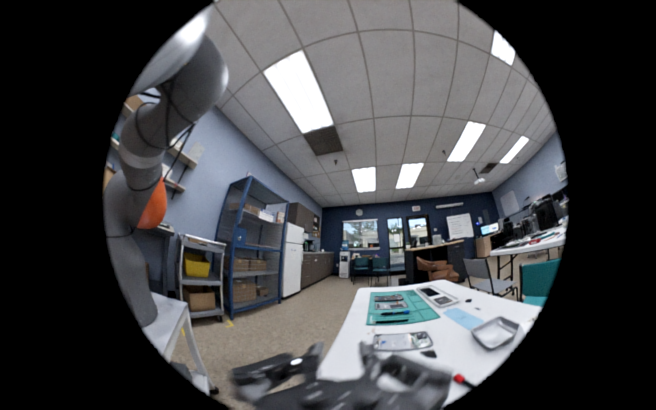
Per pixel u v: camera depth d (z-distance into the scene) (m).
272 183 2.498
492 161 1.491
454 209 3.442
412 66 0.687
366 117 1.523
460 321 0.118
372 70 0.864
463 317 0.125
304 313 1.220
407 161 2.326
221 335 0.333
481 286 0.431
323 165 2.659
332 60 0.787
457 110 0.966
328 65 0.846
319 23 0.358
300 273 2.148
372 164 2.550
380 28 0.363
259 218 1.536
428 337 0.125
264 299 1.198
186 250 0.693
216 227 1.201
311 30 0.429
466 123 1.073
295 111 1.433
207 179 1.100
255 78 0.846
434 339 0.109
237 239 1.023
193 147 0.717
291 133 1.819
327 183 3.390
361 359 0.052
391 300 0.412
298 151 2.240
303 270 2.290
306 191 3.880
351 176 3.031
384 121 1.544
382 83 1.001
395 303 0.379
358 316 0.320
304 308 1.371
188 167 0.799
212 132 1.069
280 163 2.564
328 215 5.031
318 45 0.607
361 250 4.105
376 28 0.373
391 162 2.426
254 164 1.997
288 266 1.853
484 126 0.910
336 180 3.232
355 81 1.029
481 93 0.494
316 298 1.820
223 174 1.363
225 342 0.287
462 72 0.434
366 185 3.408
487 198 2.860
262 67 0.738
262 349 0.402
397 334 0.176
